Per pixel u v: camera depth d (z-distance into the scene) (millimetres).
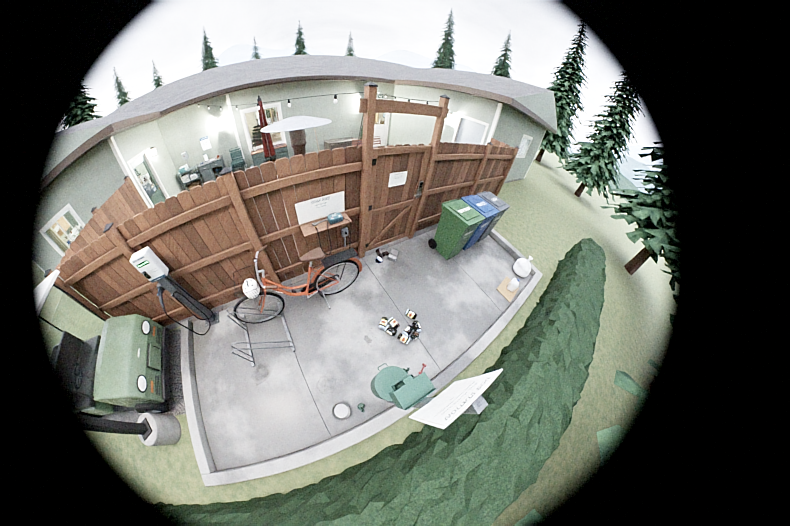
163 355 1446
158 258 1296
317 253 1914
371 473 921
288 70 4266
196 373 1671
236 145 4896
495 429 792
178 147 3819
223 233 1701
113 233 879
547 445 537
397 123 6630
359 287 2727
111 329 1024
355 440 1331
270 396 1664
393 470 846
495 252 3299
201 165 4341
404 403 835
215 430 1263
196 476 799
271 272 2330
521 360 1295
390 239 3215
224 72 4083
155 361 1267
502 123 3522
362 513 507
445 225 2812
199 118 3662
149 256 1159
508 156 3275
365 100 1401
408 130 6304
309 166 1713
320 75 4163
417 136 6054
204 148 4353
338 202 2186
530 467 463
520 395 916
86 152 1068
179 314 2007
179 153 3957
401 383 987
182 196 1222
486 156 2805
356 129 6557
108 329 998
